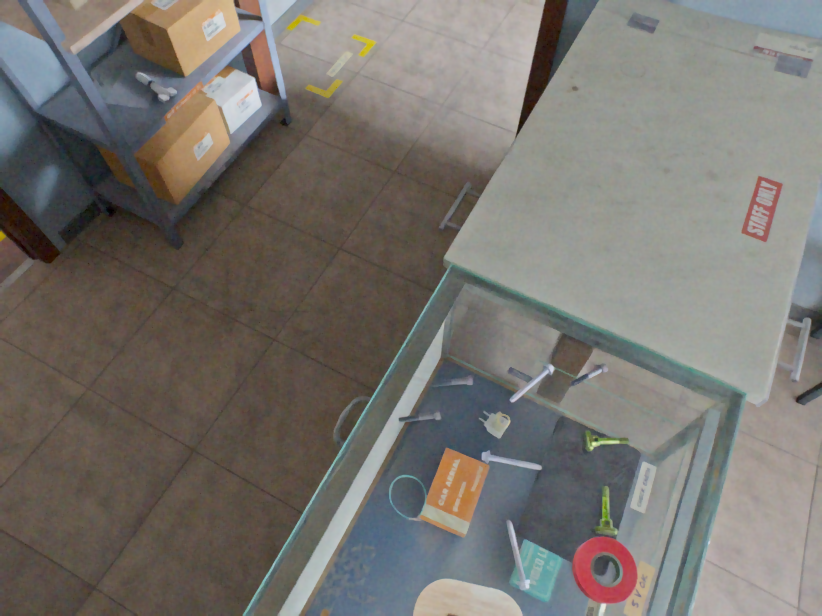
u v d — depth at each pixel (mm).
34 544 1740
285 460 1870
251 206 2375
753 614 1675
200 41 1993
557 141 1263
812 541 1773
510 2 3059
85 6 1576
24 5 1424
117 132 1770
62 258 2238
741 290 1083
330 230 2321
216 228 2317
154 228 2313
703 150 1255
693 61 1397
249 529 1767
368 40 2892
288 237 2301
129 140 1861
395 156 2519
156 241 2283
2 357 2034
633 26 1457
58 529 1760
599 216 1164
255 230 2315
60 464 1854
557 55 1783
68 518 1775
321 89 2715
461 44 2888
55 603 1667
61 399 1961
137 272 2211
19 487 1819
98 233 2298
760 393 983
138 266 2225
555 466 1086
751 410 1973
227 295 2167
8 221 2001
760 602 1690
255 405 1959
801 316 2119
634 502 892
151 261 2236
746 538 1772
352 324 2114
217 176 2305
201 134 2178
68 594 1677
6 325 2094
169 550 1734
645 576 841
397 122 2620
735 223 1159
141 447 1884
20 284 2178
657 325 1044
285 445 1893
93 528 1761
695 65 1390
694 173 1222
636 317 1052
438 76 2771
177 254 2254
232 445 1891
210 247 2272
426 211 2375
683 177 1217
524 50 2872
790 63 1386
